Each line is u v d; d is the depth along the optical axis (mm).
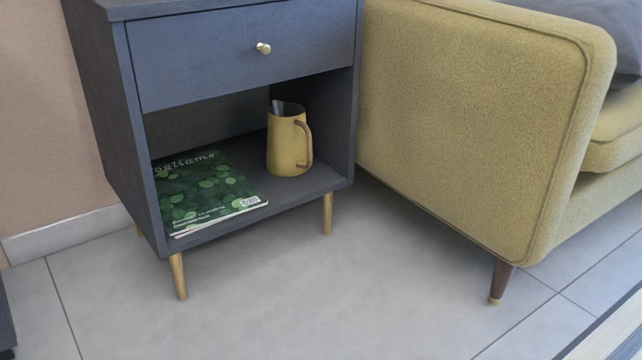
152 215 847
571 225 960
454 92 868
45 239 1120
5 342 808
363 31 1026
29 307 1005
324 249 1179
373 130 1099
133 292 1046
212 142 1265
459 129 887
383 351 927
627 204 1370
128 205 999
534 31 738
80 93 1034
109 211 1186
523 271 1125
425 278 1099
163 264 1124
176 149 1211
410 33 918
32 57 951
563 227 937
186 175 1101
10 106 966
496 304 1030
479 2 825
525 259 882
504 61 772
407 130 1003
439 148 942
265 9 803
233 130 1289
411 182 1044
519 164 813
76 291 1046
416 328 976
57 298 1027
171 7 704
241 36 799
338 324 981
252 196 1033
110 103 833
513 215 857
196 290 1055
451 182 950
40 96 990
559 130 748
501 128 817
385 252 1174
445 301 1040
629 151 865
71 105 1034
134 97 736
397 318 997
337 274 1105
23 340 933
